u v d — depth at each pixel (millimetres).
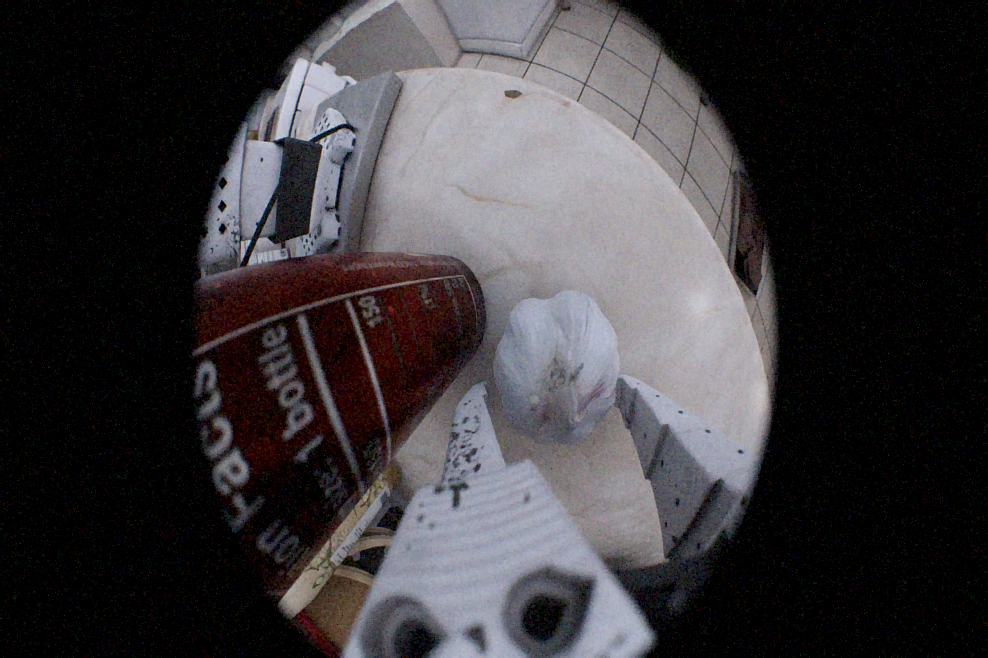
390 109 74
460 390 110
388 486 156
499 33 403
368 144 77
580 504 102
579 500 101
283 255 166
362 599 84
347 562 103
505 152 67
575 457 94
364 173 87
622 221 58
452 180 79
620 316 68
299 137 124
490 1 235
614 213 58
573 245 69
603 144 51
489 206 77
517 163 67
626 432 78
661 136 395
